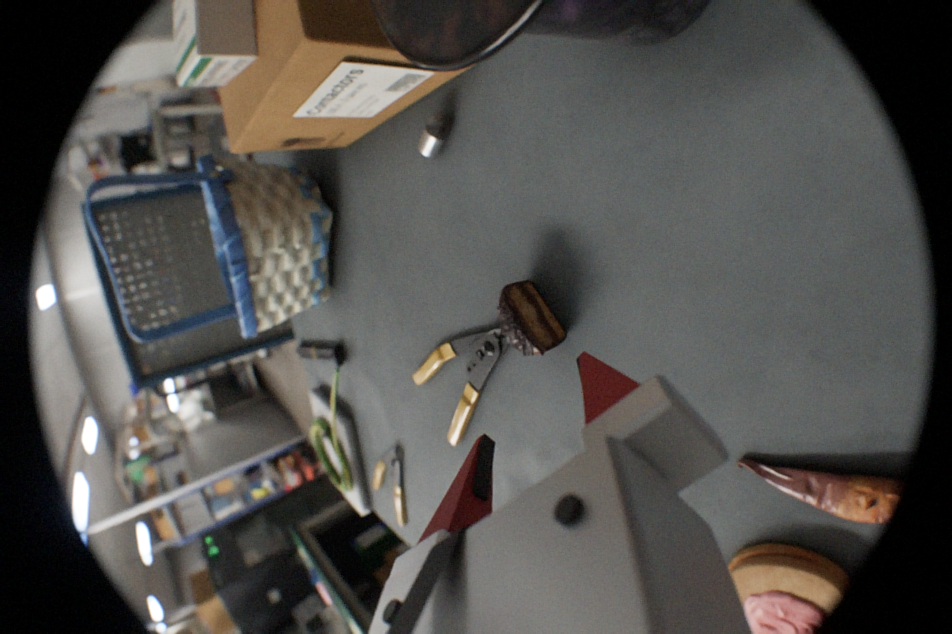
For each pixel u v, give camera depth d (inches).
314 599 82.30
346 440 23.48
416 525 21.03
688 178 6.69
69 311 273.56
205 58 7.79
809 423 6.23
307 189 16.51
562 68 7.78
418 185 12.41
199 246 56.75
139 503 322.45
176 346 56.16
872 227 4.89
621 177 7.60
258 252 14.80
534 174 9.08
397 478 20.29
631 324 8.35
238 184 14.82
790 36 4.88
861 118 4.56
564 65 7.73
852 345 5.48
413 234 13.38
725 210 6.40
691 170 6.62
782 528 6.96
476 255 11.33
